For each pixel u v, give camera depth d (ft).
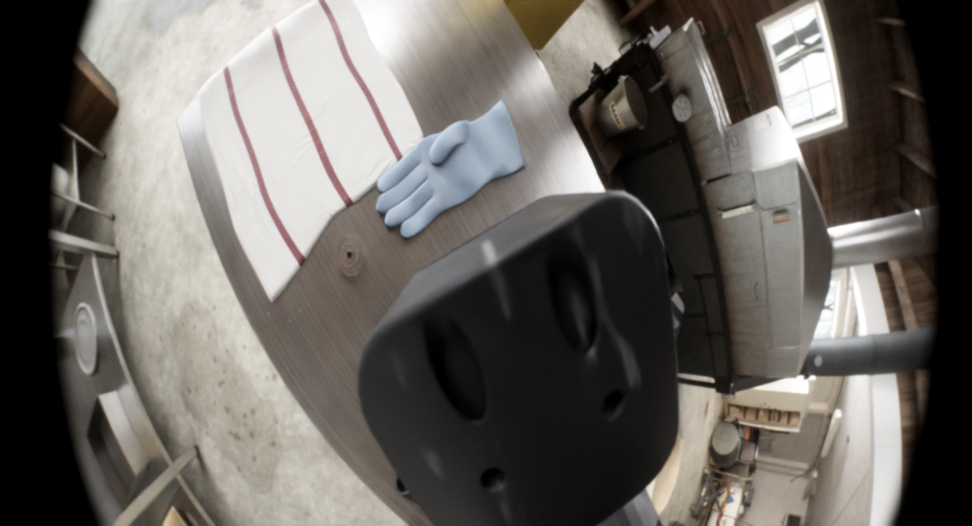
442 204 1.217
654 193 5.497
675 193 5.035
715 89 4.714
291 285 0.875
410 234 1.127
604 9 7.877
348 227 1.022
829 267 2.563
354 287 1.016
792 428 7.536
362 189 1.059
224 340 2.277
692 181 4.489
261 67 0.803
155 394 1.369
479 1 1.477
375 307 1.055
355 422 0.953
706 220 4.587
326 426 0.885
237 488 2.002
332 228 0.986
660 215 5.640
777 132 3.104
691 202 4.792
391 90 1.151
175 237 1.872
